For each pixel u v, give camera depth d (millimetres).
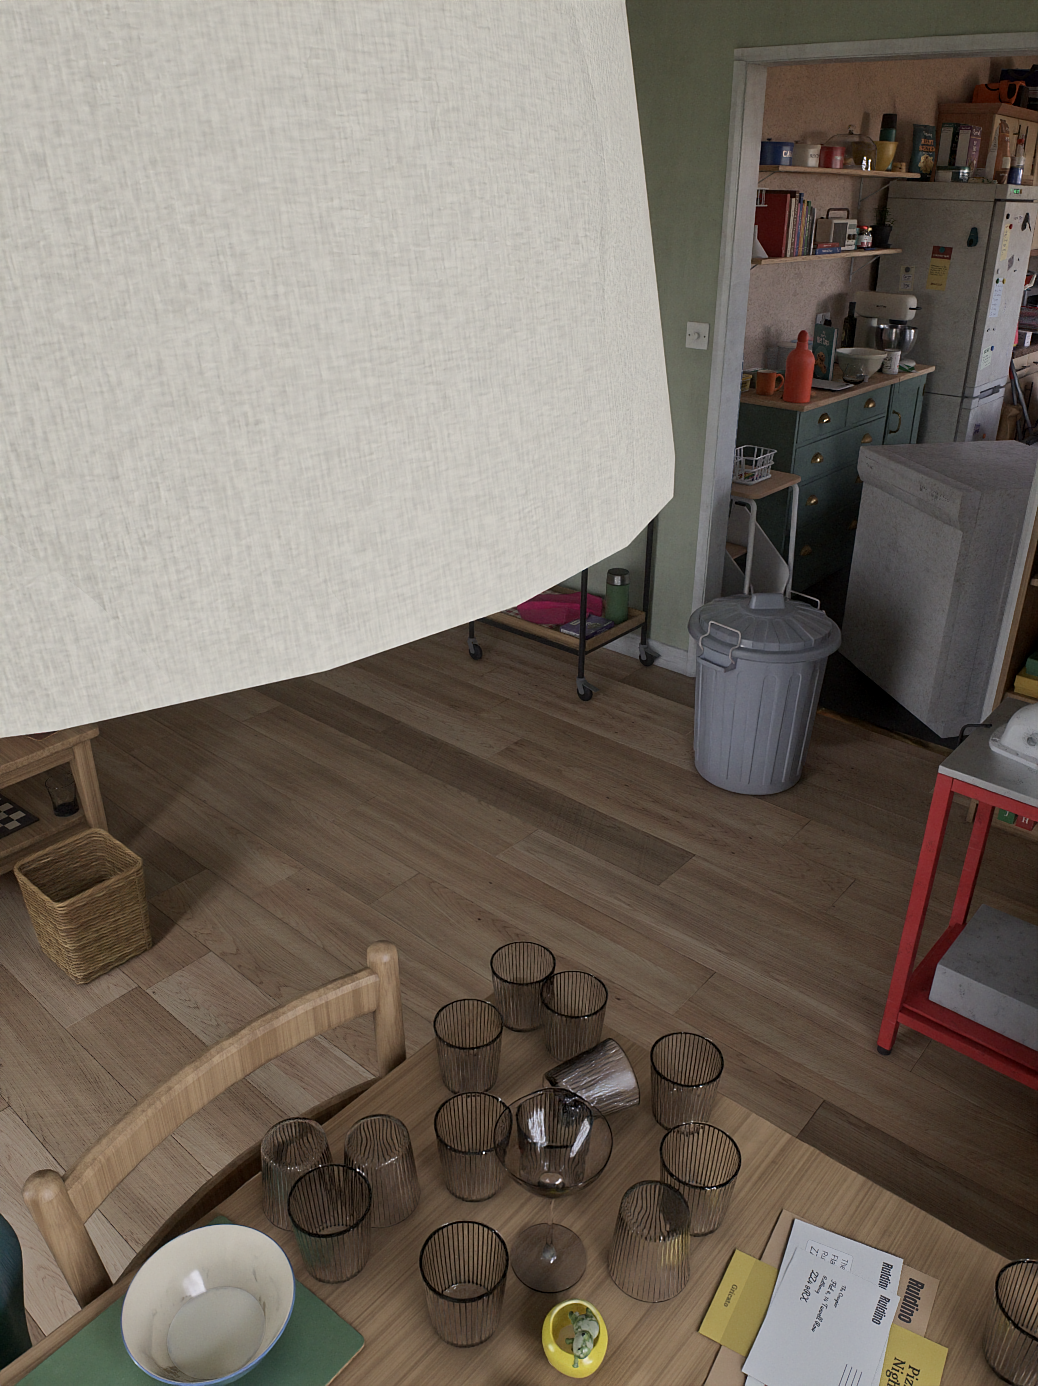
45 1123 2051
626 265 201
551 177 170
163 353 131
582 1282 988
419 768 3330
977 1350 919
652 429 219
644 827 3029
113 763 3351
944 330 5194
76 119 119
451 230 153
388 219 145
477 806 3129
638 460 209
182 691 142
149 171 125
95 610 134
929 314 5217
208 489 137
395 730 3559
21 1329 1122
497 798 3170
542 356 173
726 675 3026
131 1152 1033
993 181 4871
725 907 2693
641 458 211
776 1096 2128
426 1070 1235
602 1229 1041
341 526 149
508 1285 986
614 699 3773
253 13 127
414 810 3109
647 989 2419
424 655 4118
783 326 4815
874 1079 2165
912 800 3157
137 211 125
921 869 2014
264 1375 899
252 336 135
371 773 3301
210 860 2875
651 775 3294
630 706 3724
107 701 137
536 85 165
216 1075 1120
